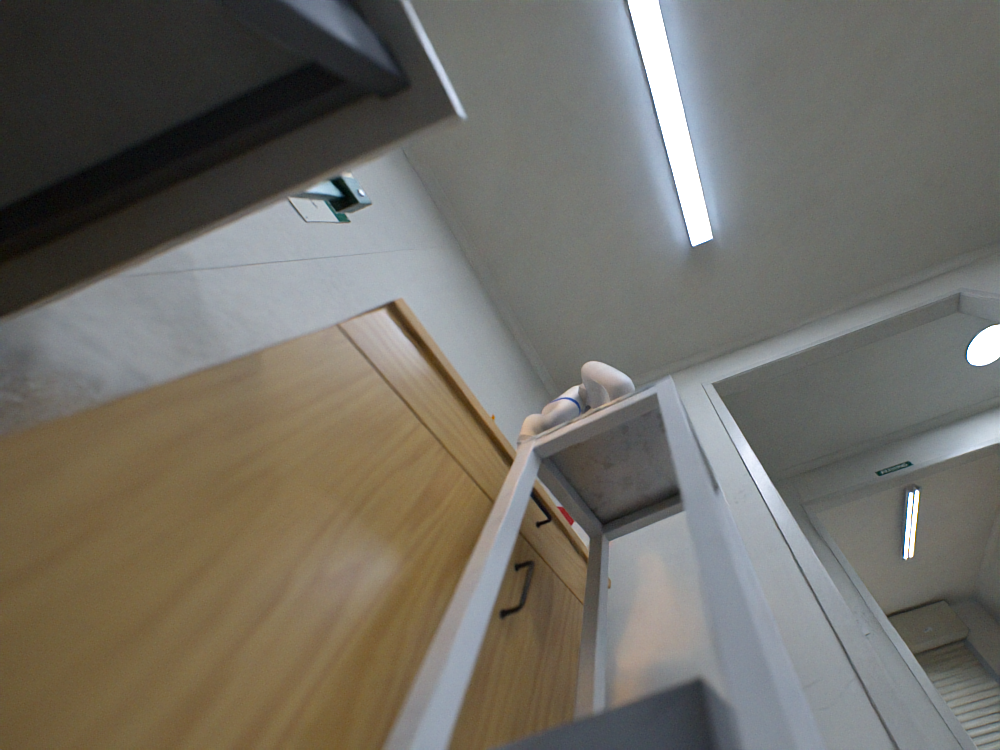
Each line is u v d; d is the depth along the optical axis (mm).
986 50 1808
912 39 1748
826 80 1789
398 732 317
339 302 1030
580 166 1844
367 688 360
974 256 2348
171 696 244
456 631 388
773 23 1655
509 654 572
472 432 684
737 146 1885
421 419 565
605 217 1979
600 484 831
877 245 2249
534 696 594
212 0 223
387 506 453
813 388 2760
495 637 555
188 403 304
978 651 4501
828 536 2534
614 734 296
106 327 574
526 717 559
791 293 2341
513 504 575
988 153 2056
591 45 1616
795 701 458
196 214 424
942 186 2117
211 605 276
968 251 2345
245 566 303
